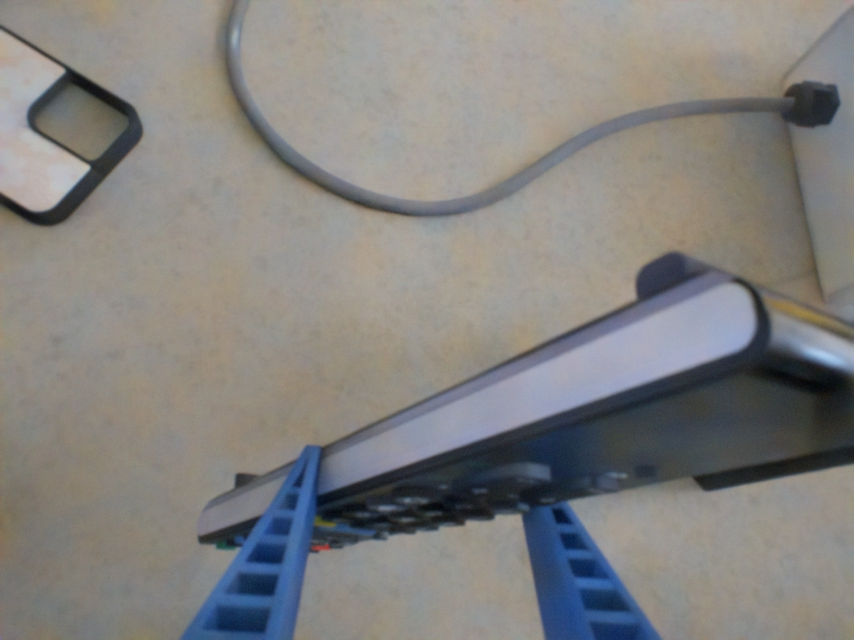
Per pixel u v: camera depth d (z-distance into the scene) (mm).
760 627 331
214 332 335
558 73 419
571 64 422
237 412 325
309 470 170
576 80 419
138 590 295
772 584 338
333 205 367
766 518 349
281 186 366
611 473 134
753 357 82
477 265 369
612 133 393
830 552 348
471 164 388
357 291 353
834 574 345
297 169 365
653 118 392
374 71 398
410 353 347
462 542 322
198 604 296
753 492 352
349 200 369
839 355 88
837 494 359
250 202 360
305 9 405
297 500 161
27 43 356
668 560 334
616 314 103
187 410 321
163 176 357
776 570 341
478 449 124
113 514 302
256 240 354
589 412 102
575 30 432
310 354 339
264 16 399
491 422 122
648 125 417
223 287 343
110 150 343
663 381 92
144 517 304
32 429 308
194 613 295
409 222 371
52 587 290
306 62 393
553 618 146
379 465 153
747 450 116
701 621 327
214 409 324
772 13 463
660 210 398
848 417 98
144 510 305
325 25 403
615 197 396
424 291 359
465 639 309
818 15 469
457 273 365
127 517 303
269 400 329
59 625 286
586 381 104
